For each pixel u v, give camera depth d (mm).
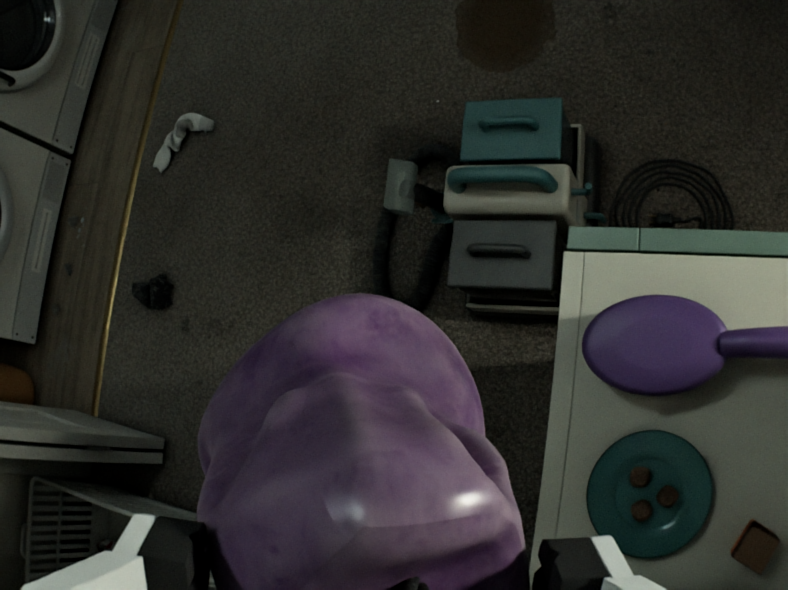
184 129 1806
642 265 475
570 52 1418
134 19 2088
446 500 112
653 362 426
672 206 1264
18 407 1527
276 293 1597
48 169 1941
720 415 430
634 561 432
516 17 1489
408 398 149
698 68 1291
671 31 1330
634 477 434
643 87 1334
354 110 1616
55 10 1841
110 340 1802
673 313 428
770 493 403
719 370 413
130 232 1853
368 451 117
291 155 1665
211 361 1636
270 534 117
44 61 1828
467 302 1273
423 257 1461
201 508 140
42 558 1481
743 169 1215
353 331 199
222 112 1799
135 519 123
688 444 429
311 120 1663
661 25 1342
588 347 449
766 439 413
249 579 118
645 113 1322
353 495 112
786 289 427
